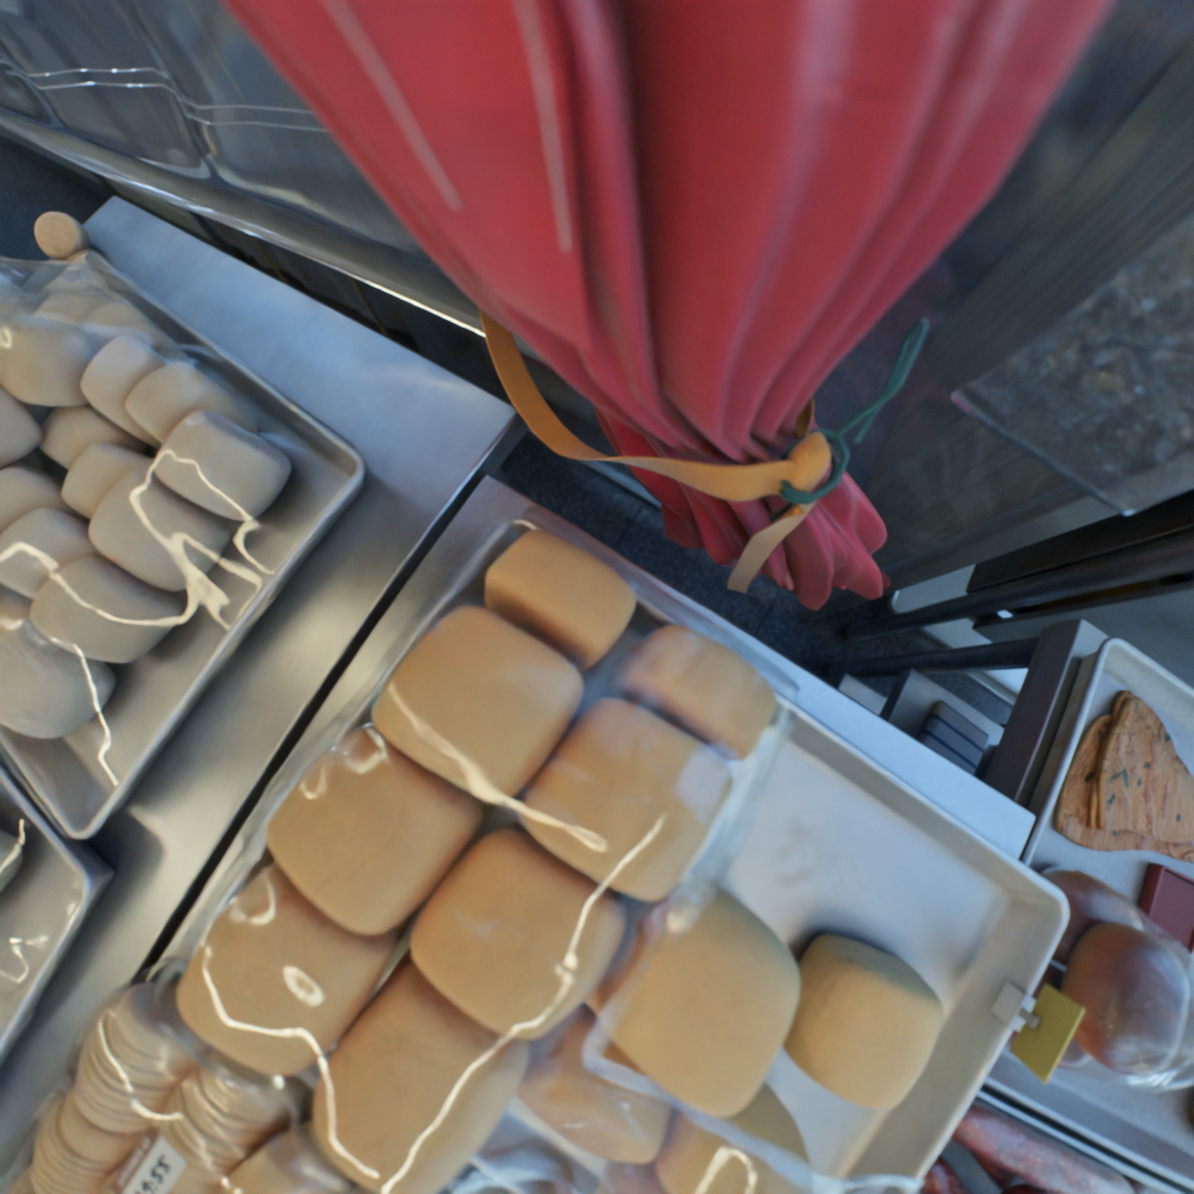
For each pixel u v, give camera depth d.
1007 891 0.321
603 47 0.096
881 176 0.113
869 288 0.170
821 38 0.085
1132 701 0.388
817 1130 0.286
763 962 0.215
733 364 0.215
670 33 0.100
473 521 0.395
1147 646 0.462
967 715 0.687
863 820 0.338
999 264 0.996
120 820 0.338
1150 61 0.614
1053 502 0.416
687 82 0.108
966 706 0.691
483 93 0.104
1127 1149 0.282
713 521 0.514
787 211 0.128
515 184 0.132
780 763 0.349
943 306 1.291
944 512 0.640
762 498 0.466
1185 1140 0.307
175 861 0.332
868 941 0.318
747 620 1.080
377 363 0.432
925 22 0.080
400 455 0.410
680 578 1.103
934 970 0.311
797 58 0.088
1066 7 0.086
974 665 0.579
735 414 0.256
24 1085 0.284
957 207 0.141
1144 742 0.373
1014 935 0.304
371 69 0.103
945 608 0.709
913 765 0.350
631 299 0.174
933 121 0.111
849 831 0.337
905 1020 0.251
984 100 0.110
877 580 0.525
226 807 0.342
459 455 0.409
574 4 0.087
